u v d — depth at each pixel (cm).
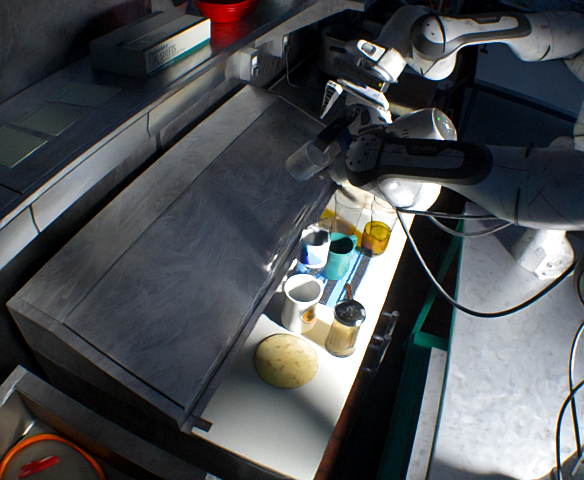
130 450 92.4
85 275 101.8
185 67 94.4
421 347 196.1
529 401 100.7
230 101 165.1
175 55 95.1
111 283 102.3
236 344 111.7
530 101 274.3
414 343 197.4
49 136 72.5
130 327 98.4
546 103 269.5
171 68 93.7
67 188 69.6
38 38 82.9
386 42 94.9
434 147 63.4
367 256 134.2
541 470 87.9
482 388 102.9
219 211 127.5
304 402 100.4
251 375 104.2
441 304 244.6
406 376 185.2
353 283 126.3
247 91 171.9
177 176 130.7
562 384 104.4
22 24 77.5
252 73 177.0
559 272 132.3
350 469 176.3
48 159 67.7
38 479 97.7
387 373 210.7
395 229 144.4
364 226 144.1
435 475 87.2
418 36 85.7
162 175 130.5
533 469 88.1
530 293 126.2
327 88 102.0
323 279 126.5
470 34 83.9
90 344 92.9
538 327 117.3
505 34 83.6
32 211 63.6
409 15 94.0
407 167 65.7
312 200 145.1
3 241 59.5
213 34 110.2
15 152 68.4
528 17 85.2
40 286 98.0
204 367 100.3
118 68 90.2
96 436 93.5
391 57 94.8
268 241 128.5
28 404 103.2
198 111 158.1
